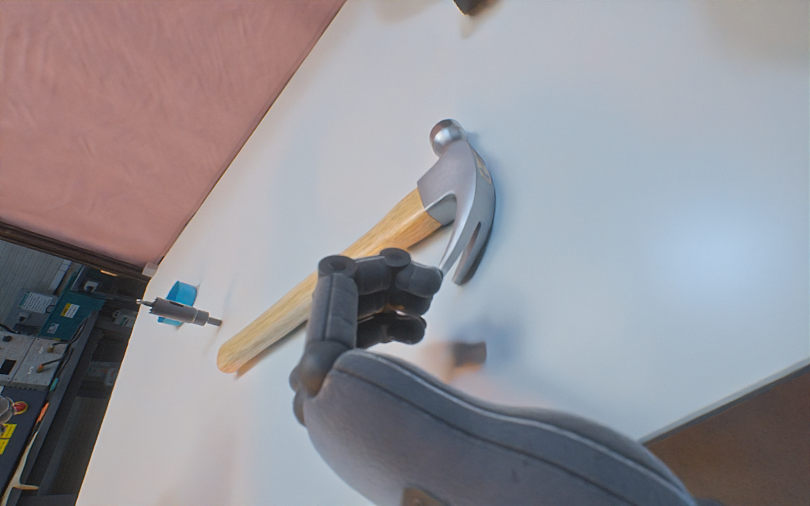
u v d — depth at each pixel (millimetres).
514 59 255
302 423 117
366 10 561
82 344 1677
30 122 676
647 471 72
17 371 1638
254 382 332
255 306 401
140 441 491
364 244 253
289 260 386
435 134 242
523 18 267
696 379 119
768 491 582
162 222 907
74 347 1696
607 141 178
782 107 133
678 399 121
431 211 218
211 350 441
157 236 923
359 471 99
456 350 190
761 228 123
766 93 138
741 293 120
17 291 3656
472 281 201
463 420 86
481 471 78
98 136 731
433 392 92
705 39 164
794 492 564
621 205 160
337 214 351
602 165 174
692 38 168
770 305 114
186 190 857
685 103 158
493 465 78
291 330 310
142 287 4068
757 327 114
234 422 328
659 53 177
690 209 141
